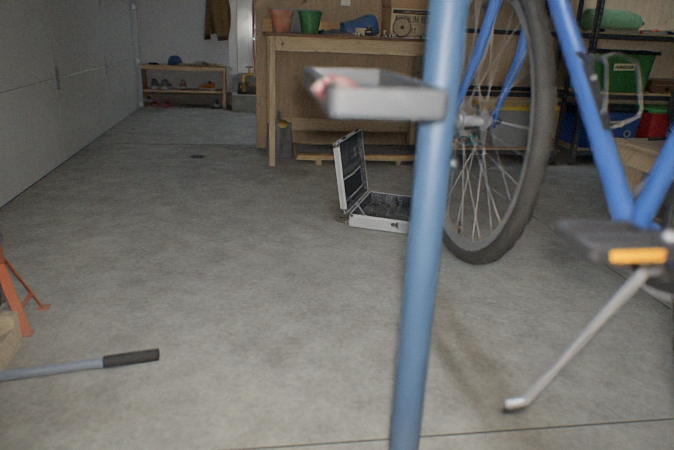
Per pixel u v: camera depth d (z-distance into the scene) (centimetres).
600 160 81.8
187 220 262.5
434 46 69.9
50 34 334.0
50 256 216.1
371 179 350.3
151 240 236.5
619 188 78.9
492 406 139.7
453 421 133.6
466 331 174.7
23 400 134.3
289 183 333.0
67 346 157.2
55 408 132.0
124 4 530.6
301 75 411.3
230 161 380.7
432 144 73.6
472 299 196.2
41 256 215.8
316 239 245.9
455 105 72.7
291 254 228.3
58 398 135.6
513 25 421.8
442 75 70.5
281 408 135.5
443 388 146.0
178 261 216.7
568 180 369.7
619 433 132.0
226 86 636.2
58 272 202.8
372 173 365.3
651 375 155.8
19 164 288.2
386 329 173.8
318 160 379.9
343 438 126.4
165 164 364.8
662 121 420.1
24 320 162.6
